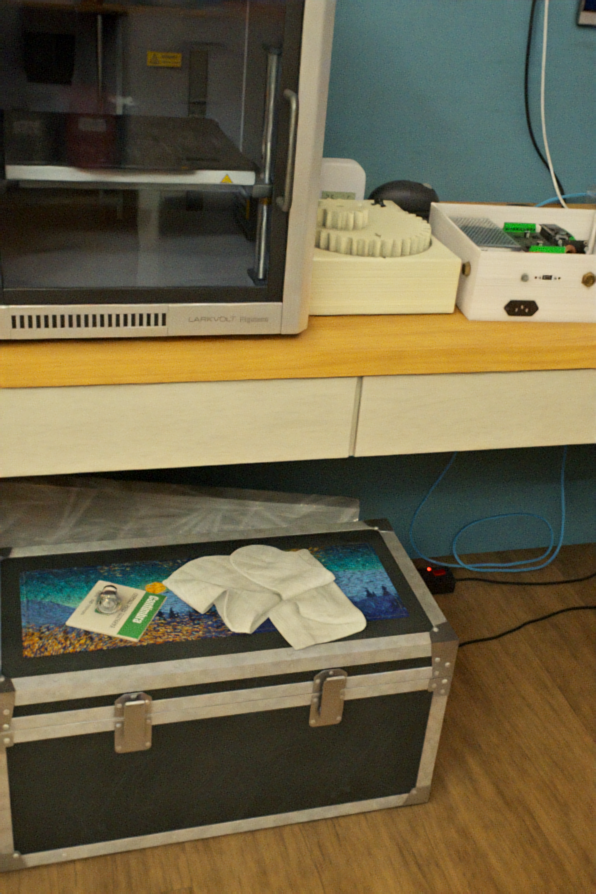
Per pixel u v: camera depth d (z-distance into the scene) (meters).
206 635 1.403
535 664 1.931
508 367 1.245
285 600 1.485
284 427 1.206
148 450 1.170
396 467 2.076
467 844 1.542
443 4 1.655
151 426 1.156
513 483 2.182
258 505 1.711
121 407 1.134
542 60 1.747
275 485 2.015
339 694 1.413
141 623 1.404
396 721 1.493
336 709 1.426
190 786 1.440
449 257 1.278
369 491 2.086
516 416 1.293
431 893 1.459
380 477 2.077
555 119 1.806
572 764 1.710
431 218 1.444
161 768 1.408
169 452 1.179
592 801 1.642
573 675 1.913
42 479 1.704
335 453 1.243
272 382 1.172
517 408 1.287
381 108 1.710
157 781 1.417
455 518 2.184
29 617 1.401
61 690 1.292
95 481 1.714
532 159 1.831
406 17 1.649
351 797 1.546
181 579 1.491
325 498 1.737
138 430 1.154
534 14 1.705
